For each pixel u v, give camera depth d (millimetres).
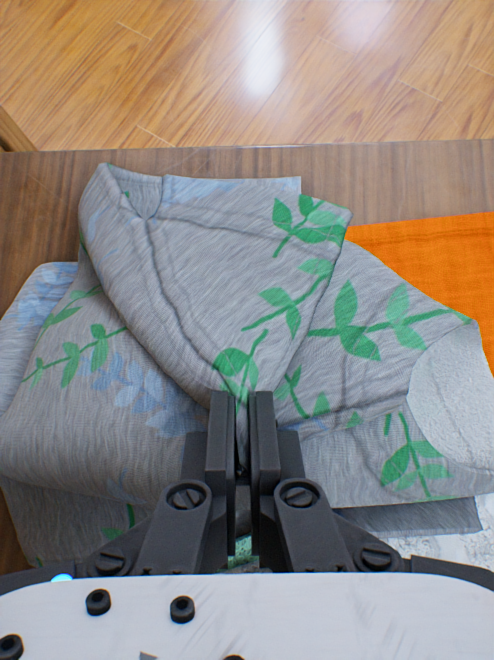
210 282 187
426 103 1131
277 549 135
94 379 197
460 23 1173
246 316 180
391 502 192
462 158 286
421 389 192
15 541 258
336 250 185
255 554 150
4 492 257
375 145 293
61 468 199
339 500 188
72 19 1274
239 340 178
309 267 183
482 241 272
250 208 195
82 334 209
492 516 221
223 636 89
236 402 171
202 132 1163
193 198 204
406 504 209
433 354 198
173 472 184
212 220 197
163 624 92
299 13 1218
